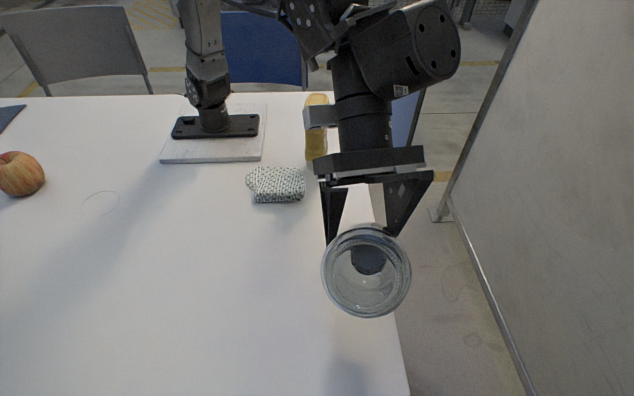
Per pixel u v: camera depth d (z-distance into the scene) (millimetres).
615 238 644
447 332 1159
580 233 727
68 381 394
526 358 924
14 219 565
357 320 443
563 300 782
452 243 1417
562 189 775
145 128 746
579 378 742
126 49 1235
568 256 763
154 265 502
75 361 409
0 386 390
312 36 299
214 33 524
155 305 458
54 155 681
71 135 728
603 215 669
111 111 794
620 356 641
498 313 1046
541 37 830
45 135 729
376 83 282
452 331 1161
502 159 1010
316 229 548
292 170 623
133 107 806
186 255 514
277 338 427
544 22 818
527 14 870
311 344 422
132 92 2293
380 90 286
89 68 1265
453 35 263
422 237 1439
